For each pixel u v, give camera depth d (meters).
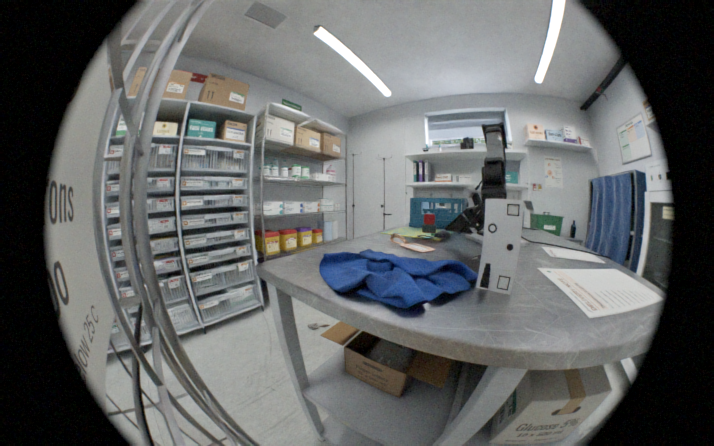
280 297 0.348
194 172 1.059
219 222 1.374
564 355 0.068
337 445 0.386
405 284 0.218
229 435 0.096
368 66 1.683
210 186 1.294
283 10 0.731
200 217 1.369
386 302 0.216
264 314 1.552
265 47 1.154
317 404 0.353
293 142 1.835
